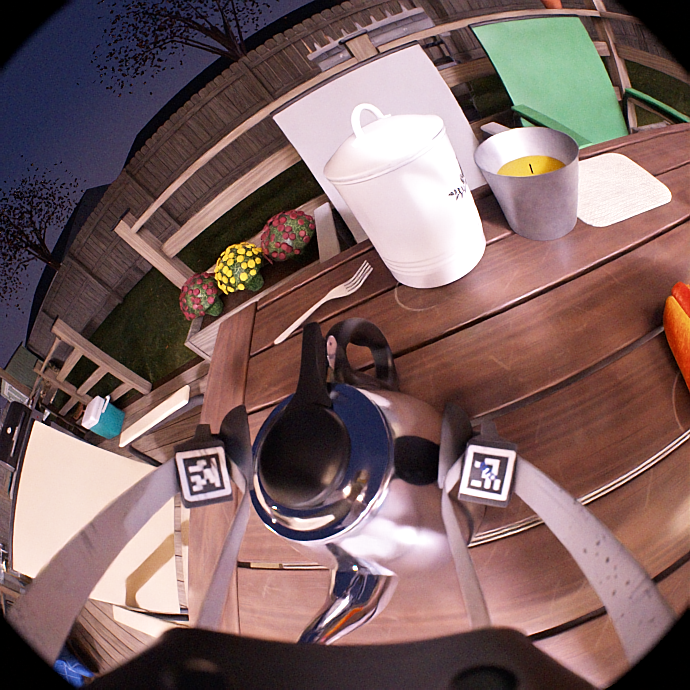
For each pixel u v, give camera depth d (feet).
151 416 2.280
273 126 12.217
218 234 12.247
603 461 0.508
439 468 0.382
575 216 0.834
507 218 0.994
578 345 0.692
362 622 0.392
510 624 0.406
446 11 7.523
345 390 0.510
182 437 5.659
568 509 0.179
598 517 0.445
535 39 1.633
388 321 1.117
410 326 1.052
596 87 1.733
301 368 0.550
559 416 0.636
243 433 0.394
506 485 0.294
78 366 19.569
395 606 0.571
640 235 0.687
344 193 0.882
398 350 1.027
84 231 14.262
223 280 3.960
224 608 0.756
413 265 1.012
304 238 3.657
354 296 1.290
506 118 3.312
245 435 0.392
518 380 0.751
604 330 0.660
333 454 0.417
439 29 2.253
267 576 0.779
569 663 0.238
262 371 1.339
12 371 17.837
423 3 7.308
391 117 0.790
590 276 0.759
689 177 0.567
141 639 3.056
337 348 0.608
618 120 1.879
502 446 0.310
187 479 0.303
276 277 4.336
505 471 0.300
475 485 0.319
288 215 3.721
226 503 1.031
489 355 0.839
